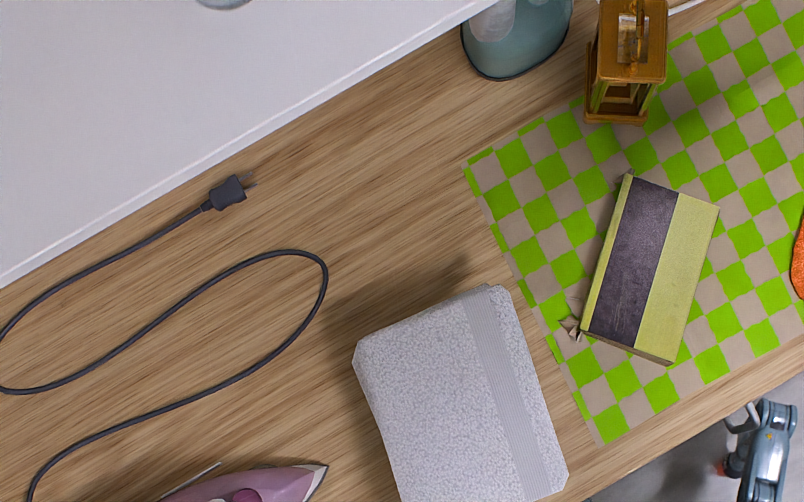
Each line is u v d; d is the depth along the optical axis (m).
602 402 1.166
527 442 1.060
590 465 1.165
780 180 1.176
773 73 1.181
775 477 1.806
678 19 1.184
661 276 1.154
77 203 0.711
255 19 0.715
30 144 0.712
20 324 1.170
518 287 1.172
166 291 1.171
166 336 1.170
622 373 1.167
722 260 1.172
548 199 1.174
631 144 1.176
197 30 0.715
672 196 1.156
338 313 1.171
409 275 1.172
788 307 1.171
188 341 1.169
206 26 0.715
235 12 0.716
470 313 1.068
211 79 0.714
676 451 2.047
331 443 1.165
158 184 0.712
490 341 1.065
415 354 1.067
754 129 1.178
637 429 1.166
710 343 1.166
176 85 0.714
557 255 1.173
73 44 0.715
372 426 1.166
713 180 1.176
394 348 1.068
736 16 1.183
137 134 0.712
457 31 1.183
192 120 0.713
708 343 1.166
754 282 1.171
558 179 1.175
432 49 1.182
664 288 1.154
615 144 1.175
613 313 1.152
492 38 1.108
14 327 1.170
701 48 1.181
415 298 1.172
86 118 0.713
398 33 0.715
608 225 1.174
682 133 1.177
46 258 0.722
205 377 1.168
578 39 1.183
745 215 1.174
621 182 1.174
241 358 1.169
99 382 1.168
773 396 2.051
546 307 1.169
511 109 1.180
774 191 1.175
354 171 1.177
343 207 1.175
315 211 1.175
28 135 0.712
